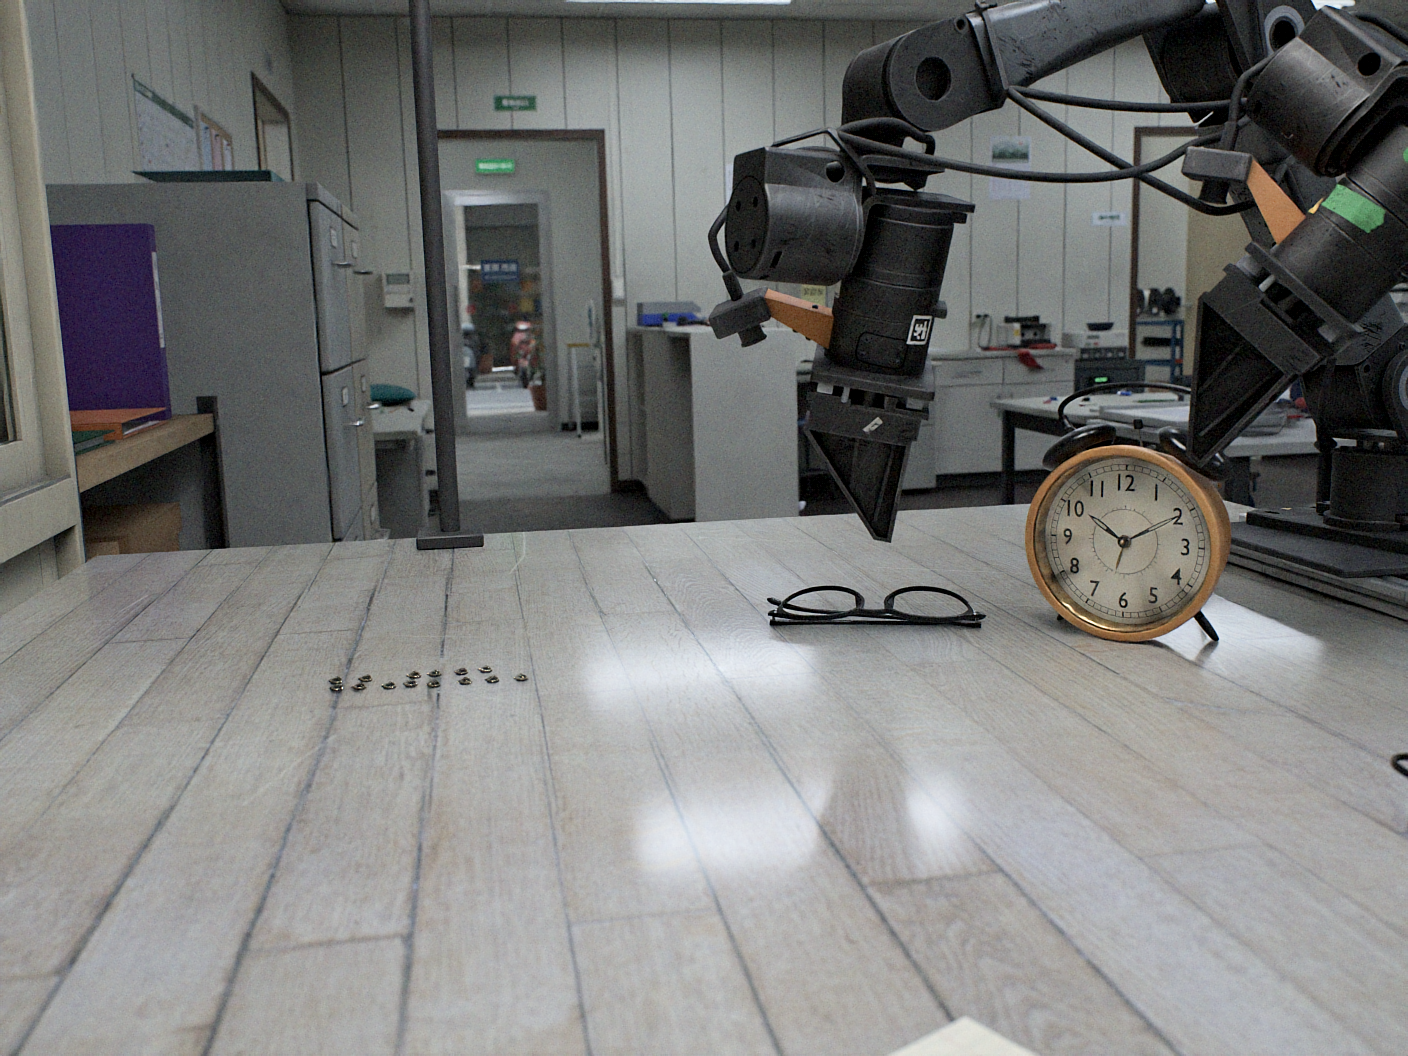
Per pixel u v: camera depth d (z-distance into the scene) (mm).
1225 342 730
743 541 1164
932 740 623
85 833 538
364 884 482
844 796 555
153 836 533
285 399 2342
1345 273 695
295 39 7015
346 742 644
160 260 2270
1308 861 479
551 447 10408
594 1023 384
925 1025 378
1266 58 734
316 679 758
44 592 1028
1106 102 761
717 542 1162
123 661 811
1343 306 703
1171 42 855
